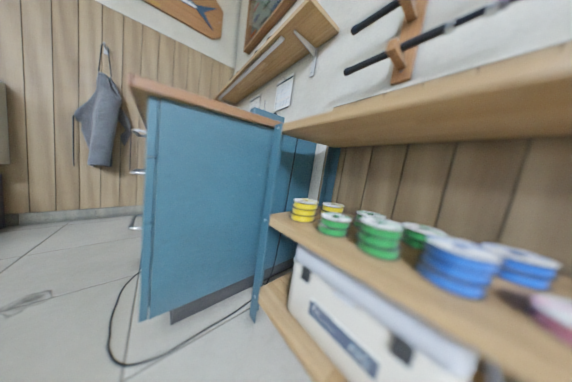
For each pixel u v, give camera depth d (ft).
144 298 1.268
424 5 1.361
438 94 0.594
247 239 1.798
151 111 1.093
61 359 1.164
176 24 3.981
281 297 1.533
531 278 0.737
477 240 1.118
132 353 1.234
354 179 1.831
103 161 3.149
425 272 0.747
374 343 0.848
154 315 1.332
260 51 2.499
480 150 1.124
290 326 1.259
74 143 3.309
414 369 0.717
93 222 3.471
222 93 4.120
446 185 1.257
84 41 3.159
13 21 2.674
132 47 3.580
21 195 3.023
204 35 4.387
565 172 0.887
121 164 3.809
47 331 1.335
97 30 3.235
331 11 2.183
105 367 1.141
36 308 1.517
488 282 0.652
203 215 1.439
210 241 1.525
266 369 1.205
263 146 1.709
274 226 1.371
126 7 3.422
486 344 0.487
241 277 1.842
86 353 1.211
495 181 1.069
